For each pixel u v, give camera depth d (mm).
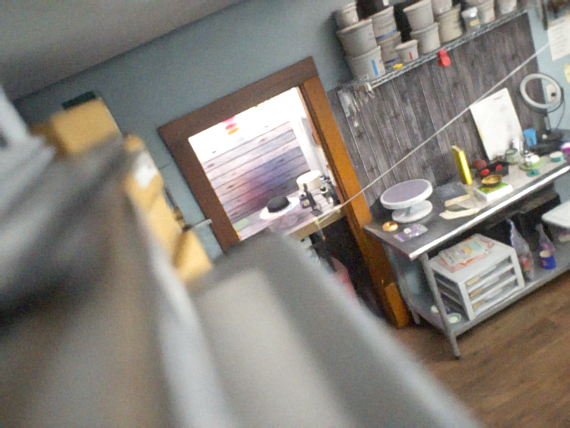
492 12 2654
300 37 2713
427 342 3212
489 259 2889
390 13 2641
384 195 3009
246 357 381
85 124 662
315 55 2765
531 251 3251
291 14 2666
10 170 350
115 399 114
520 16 3084
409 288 3389
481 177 2962
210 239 2866
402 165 3112
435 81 3026
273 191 3856
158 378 169
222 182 3714
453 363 2961
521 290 2970
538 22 3137
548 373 2630
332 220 3259
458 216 2725
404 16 2707
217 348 409
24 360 140
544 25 3144
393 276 3301
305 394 317
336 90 2851
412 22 2568
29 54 1279
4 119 449
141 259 314
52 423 116
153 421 150
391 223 2920
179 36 2528
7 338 159
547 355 2737
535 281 2991
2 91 1816
